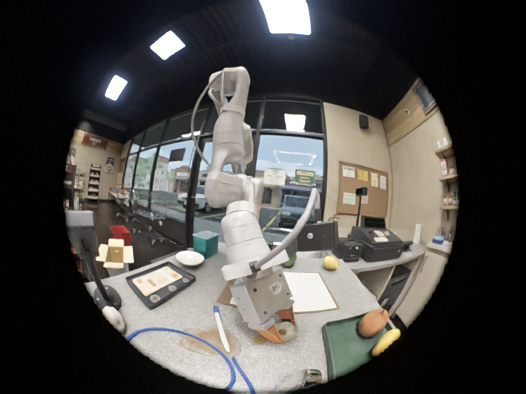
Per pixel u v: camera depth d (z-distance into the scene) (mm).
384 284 456
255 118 3031
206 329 134
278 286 197
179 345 63
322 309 213
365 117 1358
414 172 803
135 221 2439
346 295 252
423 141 478
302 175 1810
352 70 1328
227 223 218
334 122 1674
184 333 97
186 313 159
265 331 123
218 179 235
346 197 1598
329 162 1683
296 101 1997
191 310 175
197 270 357
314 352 80
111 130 2275
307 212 123
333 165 1669
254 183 517
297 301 261
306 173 1799
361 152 1567
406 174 1002
